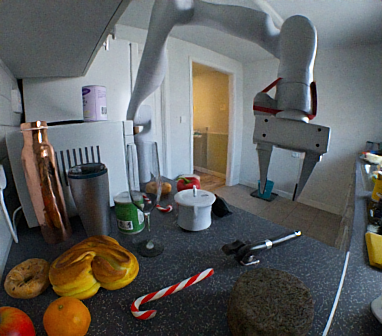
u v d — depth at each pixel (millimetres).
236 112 2861
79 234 385
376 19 807
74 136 401
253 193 2810
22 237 349
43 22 271
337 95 1666
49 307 155
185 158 2402
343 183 1803
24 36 300
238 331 150
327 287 203
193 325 186
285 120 266
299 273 245
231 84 2708
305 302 146
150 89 546
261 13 256
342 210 1841
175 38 1879
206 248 341
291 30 226
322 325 150
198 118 3943
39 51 398
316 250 289
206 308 210
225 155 3512
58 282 205
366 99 1389
